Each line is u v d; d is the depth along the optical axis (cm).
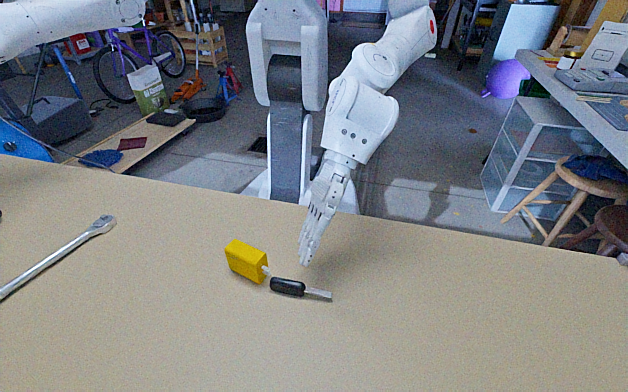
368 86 47.5
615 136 91.4
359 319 48.8
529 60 156.8
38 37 62.9
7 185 75.4
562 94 122.3
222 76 283.7
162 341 45.7
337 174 45.0
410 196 185.3
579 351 45.2
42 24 62.0
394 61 49.9
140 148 209.4
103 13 68.3
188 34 367.1
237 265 53.3
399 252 59.8
